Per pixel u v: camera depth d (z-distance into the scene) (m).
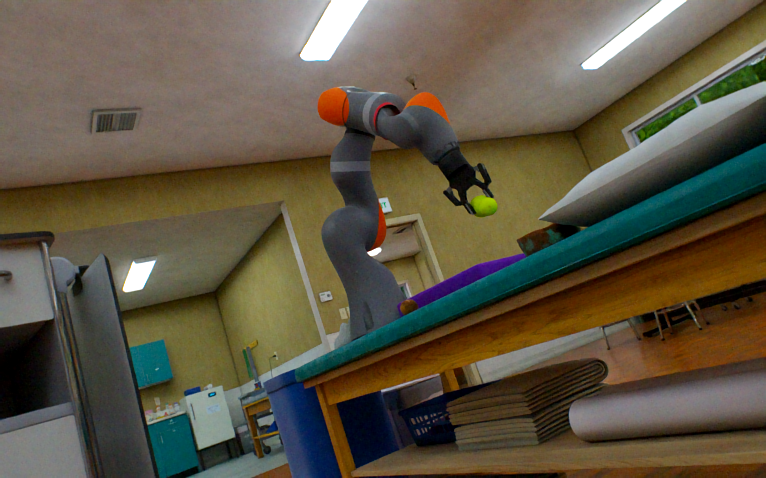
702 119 0.872
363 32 4.673
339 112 1.874
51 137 4.648
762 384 0.990
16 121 4.302
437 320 1.441
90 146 4.966
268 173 6.437
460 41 5.322
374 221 2.006
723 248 0.904
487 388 1.794
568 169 8.770
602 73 7.240
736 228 0.884
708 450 1.003
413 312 1.541
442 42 5.233
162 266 7.792
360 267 1.926
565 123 8.690
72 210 5.375
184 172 5.999
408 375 1.711
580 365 1.668
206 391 8.985
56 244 5.897
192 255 7.761
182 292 9.513
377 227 2.015
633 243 0.962
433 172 7.533
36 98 4.125
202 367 9.655
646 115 8.107
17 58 3.688
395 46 5.036
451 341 1.514
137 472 0.999
